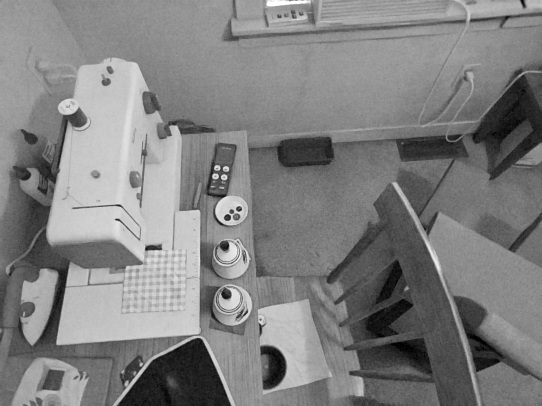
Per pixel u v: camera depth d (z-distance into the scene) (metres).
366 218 1.660
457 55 1.385
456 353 0.579
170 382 0.706
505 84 1.550
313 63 1.372
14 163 0.865
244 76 1.409
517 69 1.476
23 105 0.915
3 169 0.827
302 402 0.958
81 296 0.721
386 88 1.522
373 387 1.370
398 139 1.836
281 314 1.053
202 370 0.726
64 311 0.709
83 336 0.689
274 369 0.985
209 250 0.836
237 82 1.435
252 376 0.723
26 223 0.893
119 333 0.689
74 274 0.740
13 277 0.710
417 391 1.361
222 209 0.873
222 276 0.797
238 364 0.733
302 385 0.975
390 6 1.095
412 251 0.676
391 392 1.361
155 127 0.801
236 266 0.766
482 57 1.403
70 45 1.175
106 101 0.658
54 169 0.613
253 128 1.709
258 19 1.166
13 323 0.682
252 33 1.162
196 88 1.450
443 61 1.407
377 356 1.415
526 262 1.049
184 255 0.750
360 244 0.845
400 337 0.734
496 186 1.712
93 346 0.755
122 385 0.722
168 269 0.735
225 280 0.806
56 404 0.700
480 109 1.692
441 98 1.602
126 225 0.589
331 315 1.049
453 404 0.586
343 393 0.964
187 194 0.899
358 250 0.863
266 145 1.818
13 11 0.910
